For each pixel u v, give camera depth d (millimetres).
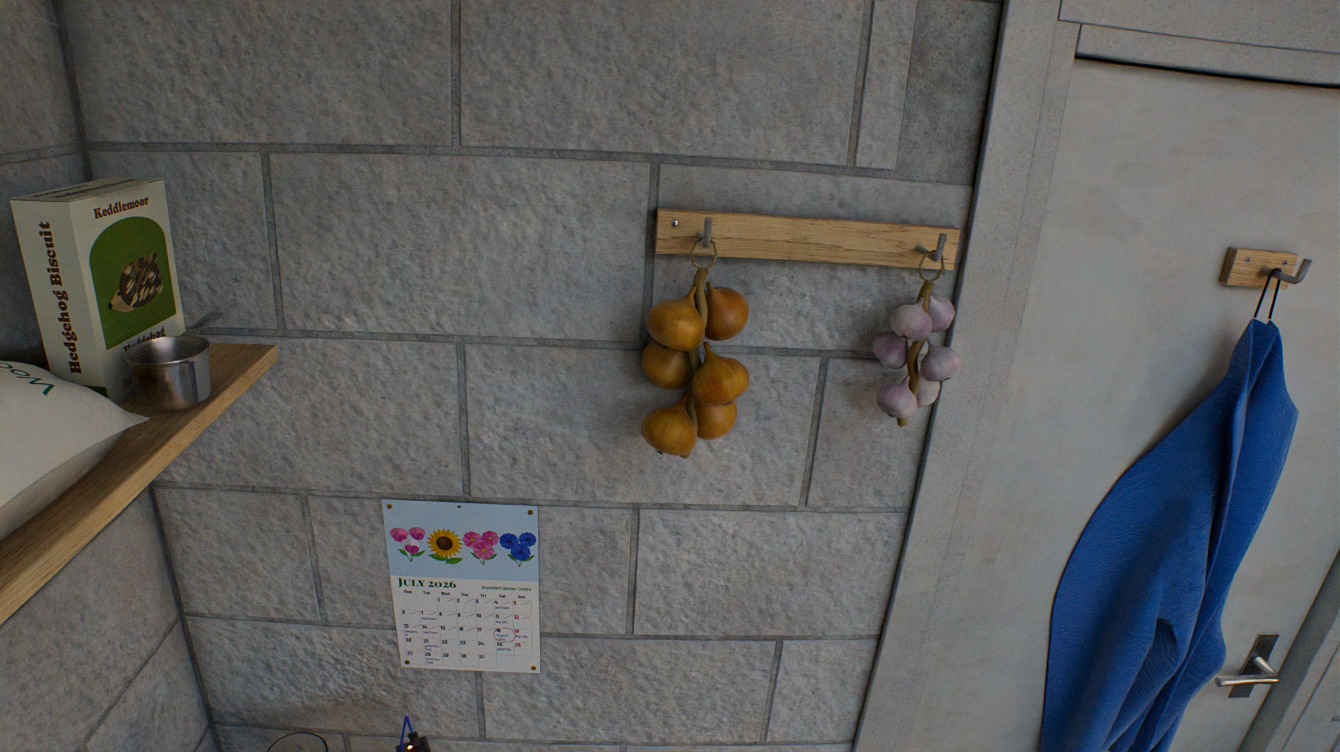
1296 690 1257
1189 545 1038
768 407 1006
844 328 970
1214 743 1354
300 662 1137
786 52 844
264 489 1025
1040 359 1031
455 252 913
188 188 867
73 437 561
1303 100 910
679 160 888
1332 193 958
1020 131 870
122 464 615
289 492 1028
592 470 1030
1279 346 969
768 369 987
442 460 1015
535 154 878
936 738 1297
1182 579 1052
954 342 966
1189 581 1045
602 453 1021
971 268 931
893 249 914
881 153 890
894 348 913
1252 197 956
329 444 1000
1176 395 1063
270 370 958
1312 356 1050
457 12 816
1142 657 1108
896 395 890
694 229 896
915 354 906
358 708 1175
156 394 699
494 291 933
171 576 1074
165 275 783
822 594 1124
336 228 895
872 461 1044
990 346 971
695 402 944
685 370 910
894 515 1078
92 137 838
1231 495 1022
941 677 1241
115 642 932
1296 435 1100
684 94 857
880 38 841
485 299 937
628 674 1166
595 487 1039
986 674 1245
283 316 935
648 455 1025
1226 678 1220
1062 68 847
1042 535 1142
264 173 869
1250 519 1007
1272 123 919
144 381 694
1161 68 931
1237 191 952
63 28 795
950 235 910
